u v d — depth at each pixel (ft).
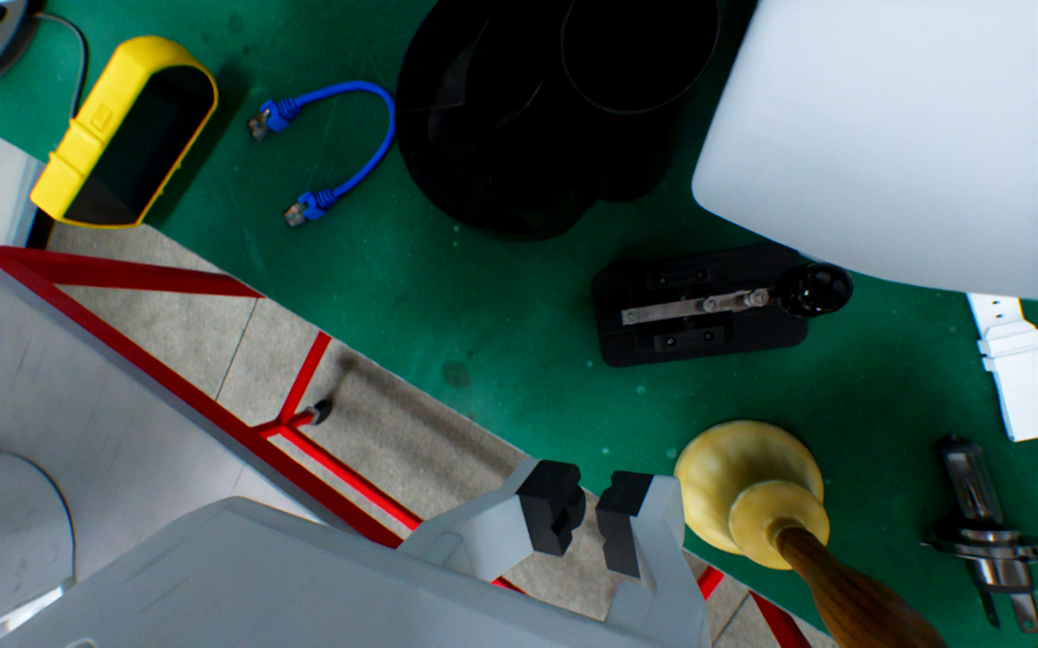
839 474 0.825
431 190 0.955
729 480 0.757
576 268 0.907
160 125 0.977
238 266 1.085
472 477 3.775
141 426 1.141
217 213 1.089
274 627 0.242
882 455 0.808
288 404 3.359
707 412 0.869
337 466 3.299
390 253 0.994
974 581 0.727
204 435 1.099
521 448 0.957
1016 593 0.680
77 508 1.207
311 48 1.005
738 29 0.814
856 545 0.827
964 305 0.767
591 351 0.911
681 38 0.600
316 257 1.036
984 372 0.767
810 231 0.196
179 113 0.995
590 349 0.911
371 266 1.006
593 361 0.911
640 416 0.898
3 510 1.125
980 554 0.692
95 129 0.889
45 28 1.167
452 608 0.225
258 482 1.073
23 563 1.129
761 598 2.209
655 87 0.757
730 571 0.879
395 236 0.989
